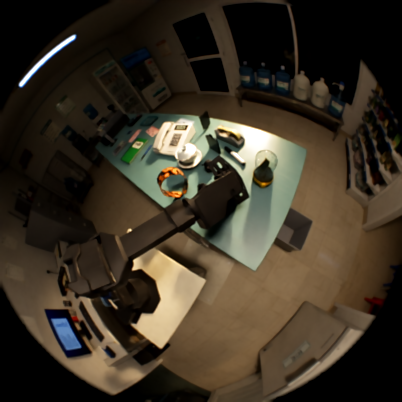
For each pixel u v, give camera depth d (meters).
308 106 1.159
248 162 0.542
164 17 0.751
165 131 0.689
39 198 1.011
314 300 0.694
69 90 1.343
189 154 0.562
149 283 0.441
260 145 0.558
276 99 1.747
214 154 0.614
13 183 0.747
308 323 0.440
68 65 0.832
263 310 0.868
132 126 1.080
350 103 0.649
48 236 1.028
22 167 1.024
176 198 0.579
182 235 1.453
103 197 2.231
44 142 1.467
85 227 1.724
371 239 0.549
